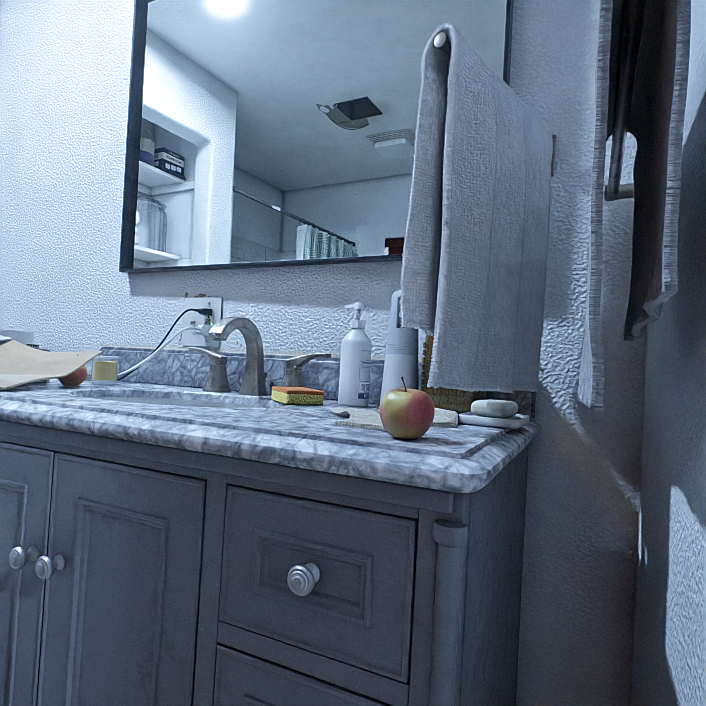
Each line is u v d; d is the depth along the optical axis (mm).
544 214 860
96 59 1547
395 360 940
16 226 1682
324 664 532
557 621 929
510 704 873
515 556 847
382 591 508
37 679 723
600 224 322
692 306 478
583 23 956
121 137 1484
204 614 602
